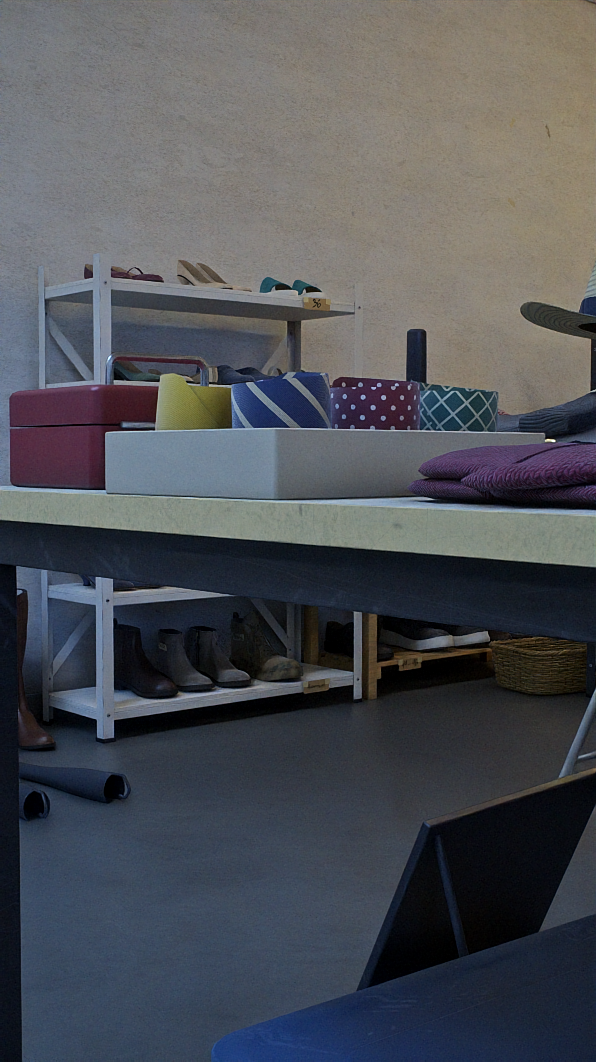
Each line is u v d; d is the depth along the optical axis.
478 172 4.896
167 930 2.130
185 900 2.275
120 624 3.879
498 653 4.344
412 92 4.661
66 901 2.269
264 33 4.229
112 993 1.880
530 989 1.285
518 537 0.651
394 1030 1.199
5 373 3.700
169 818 2.790
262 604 4.264
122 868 2.451
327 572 0.797
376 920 2.177
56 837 2.650
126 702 3.624
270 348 4.303
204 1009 1.826
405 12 4.622
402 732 3.662
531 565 0.674
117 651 3.808
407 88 4.645
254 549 0.851
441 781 3.110
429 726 3.744
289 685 3.929
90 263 3.859
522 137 5.044
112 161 3.891
